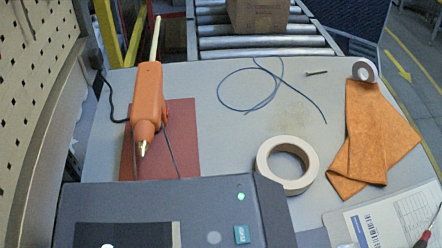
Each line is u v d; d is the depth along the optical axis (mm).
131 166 483
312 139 525
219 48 789
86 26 525
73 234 226
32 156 328
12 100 300
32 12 324
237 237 228
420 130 1667
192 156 498
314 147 512
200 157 500
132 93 618
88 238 224
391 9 3247
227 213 247
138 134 354
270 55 728
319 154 501
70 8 467
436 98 1919
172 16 1610
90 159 495
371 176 453
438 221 374
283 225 263
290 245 251
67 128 437
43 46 371
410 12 3310
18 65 300
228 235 232
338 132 536
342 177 461
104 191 260
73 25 489
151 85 408
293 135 532
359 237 381
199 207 252
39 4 342
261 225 239
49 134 369
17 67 297
